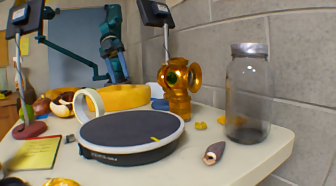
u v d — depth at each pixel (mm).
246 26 434
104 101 566
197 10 593
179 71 428
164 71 452
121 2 1238
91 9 1118
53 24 1001
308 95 312
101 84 1149
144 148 246
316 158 293
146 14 525
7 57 866
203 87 634
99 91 586
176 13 706
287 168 366
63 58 1079
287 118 367
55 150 294
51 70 1045
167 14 575
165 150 284
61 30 1039
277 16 346
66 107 488
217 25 526
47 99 577
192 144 335
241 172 231
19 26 344
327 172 263
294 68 336
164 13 562
